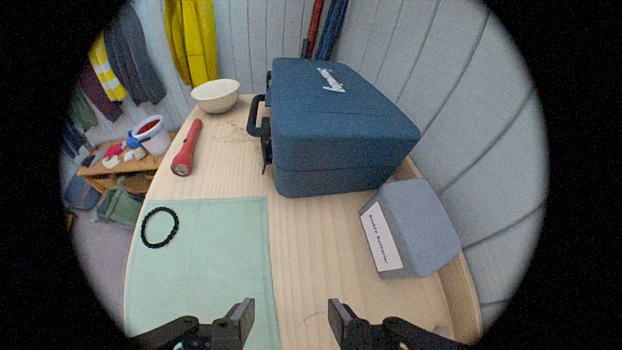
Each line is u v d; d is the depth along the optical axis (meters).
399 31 0.213
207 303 0.122
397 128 0.162
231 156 0.268
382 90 0.304
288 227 0.199
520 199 0.072
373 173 0.205
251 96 0.428
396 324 0.050
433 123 0.194
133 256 0.127
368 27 0.298
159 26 0.428
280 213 0.211
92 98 0.398
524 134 0.066
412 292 0.149
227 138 0.298
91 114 0.533
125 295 0.089
